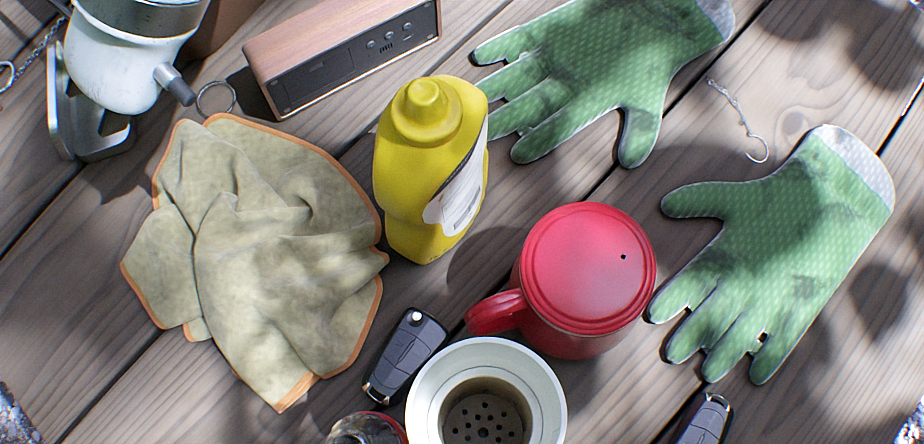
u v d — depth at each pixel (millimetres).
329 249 579
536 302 489
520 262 498
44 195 623
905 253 600
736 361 568
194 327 578
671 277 598
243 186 590
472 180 542
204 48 639
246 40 660
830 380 573
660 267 600
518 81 631
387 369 566
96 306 595
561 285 487
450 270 601
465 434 535
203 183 595
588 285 486
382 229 611
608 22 643
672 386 574
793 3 668
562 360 581
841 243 587
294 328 550
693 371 577
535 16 663
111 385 585
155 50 371
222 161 603
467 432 535
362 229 583
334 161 623
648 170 622
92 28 365
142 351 592
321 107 640
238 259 553
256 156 626
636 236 498
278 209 585
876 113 637
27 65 657
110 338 588
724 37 645
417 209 484
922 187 617
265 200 598
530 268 494
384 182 476
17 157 634
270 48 577
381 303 594
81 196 622
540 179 621
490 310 497
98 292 598
